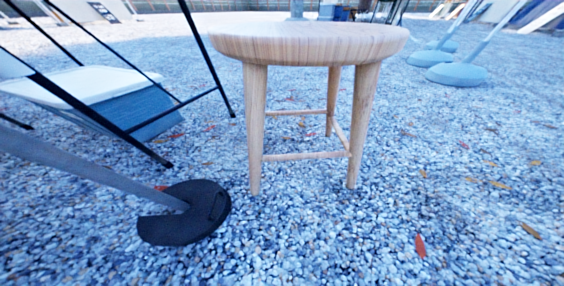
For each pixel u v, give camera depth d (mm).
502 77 1274
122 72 632
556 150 623
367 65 210
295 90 1081
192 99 547
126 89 515
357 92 245
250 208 443
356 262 346
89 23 5397
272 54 159
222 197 415
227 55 192
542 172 543
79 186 490
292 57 158
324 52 153
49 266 341
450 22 6094
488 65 1556
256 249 363
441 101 959
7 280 326
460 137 680
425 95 1018
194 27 473
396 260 351
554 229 399
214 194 387
